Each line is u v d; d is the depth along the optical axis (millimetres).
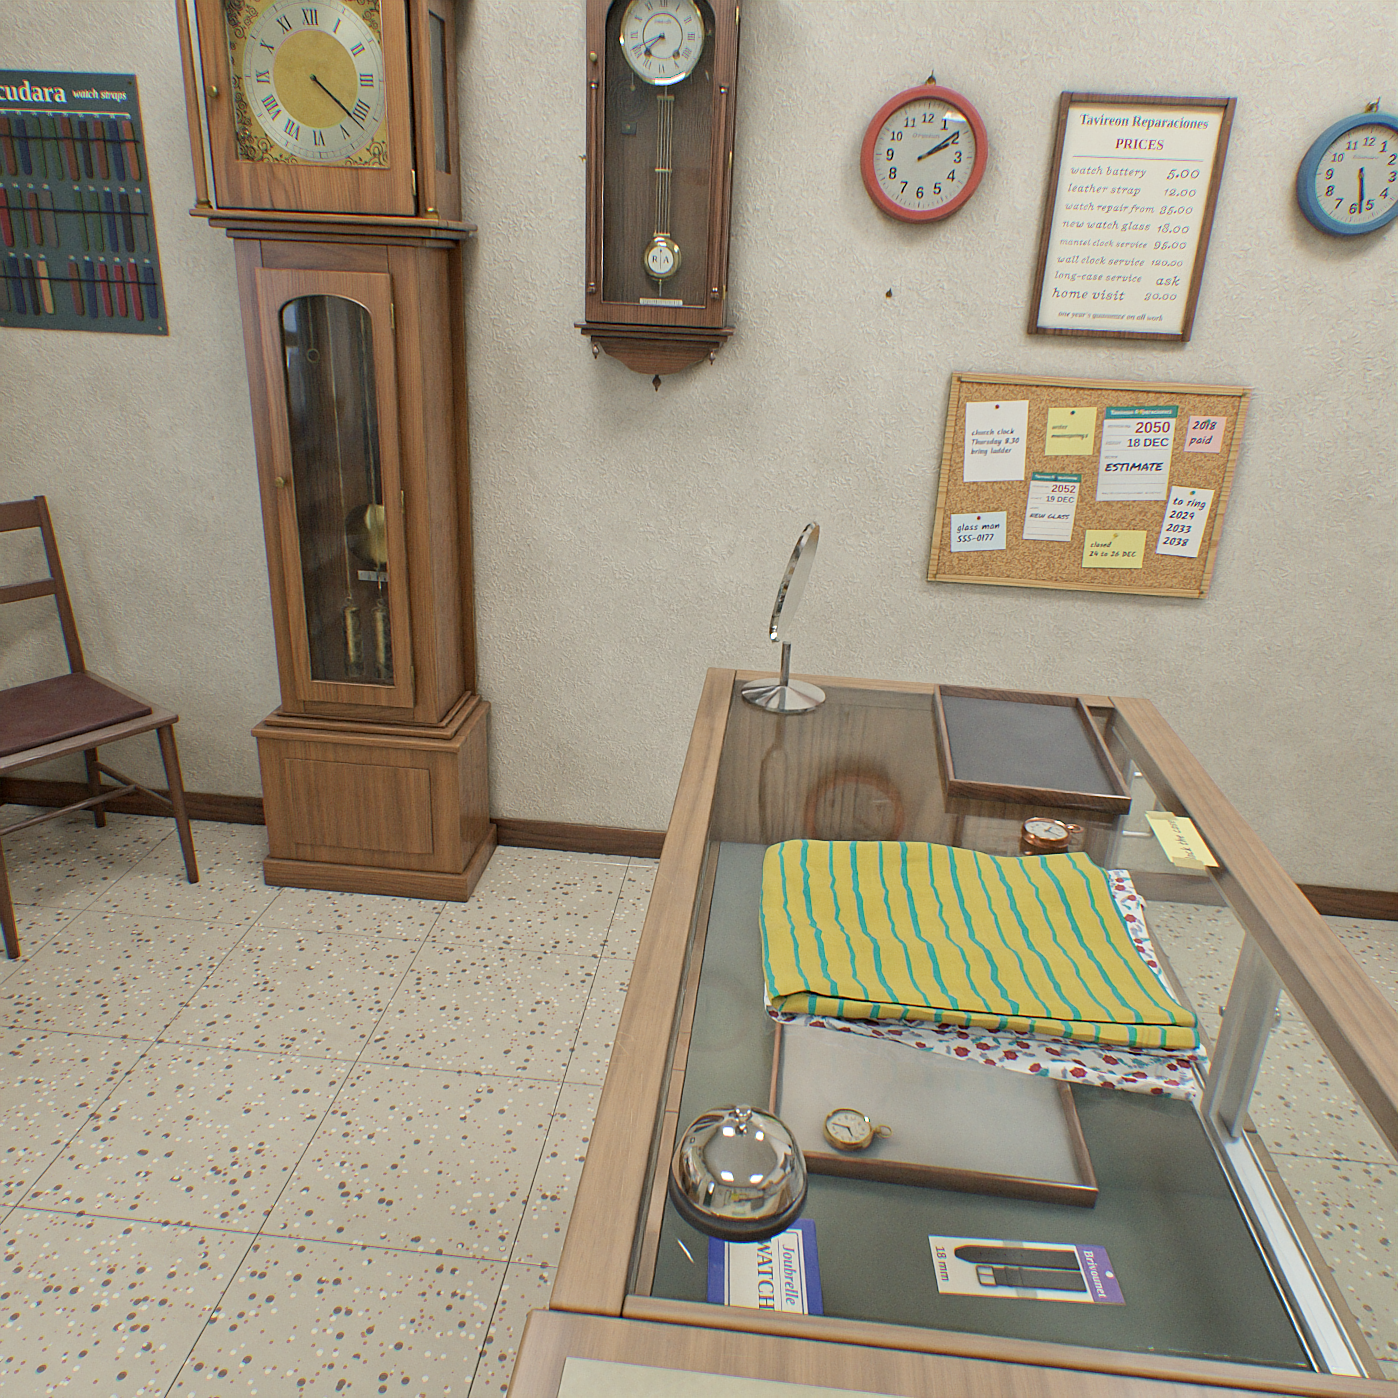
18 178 2378
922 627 2555
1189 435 2335
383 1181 1819
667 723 2703
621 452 2474
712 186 2127
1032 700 1432
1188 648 2514
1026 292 2277
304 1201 1774
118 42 2266
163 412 2539
